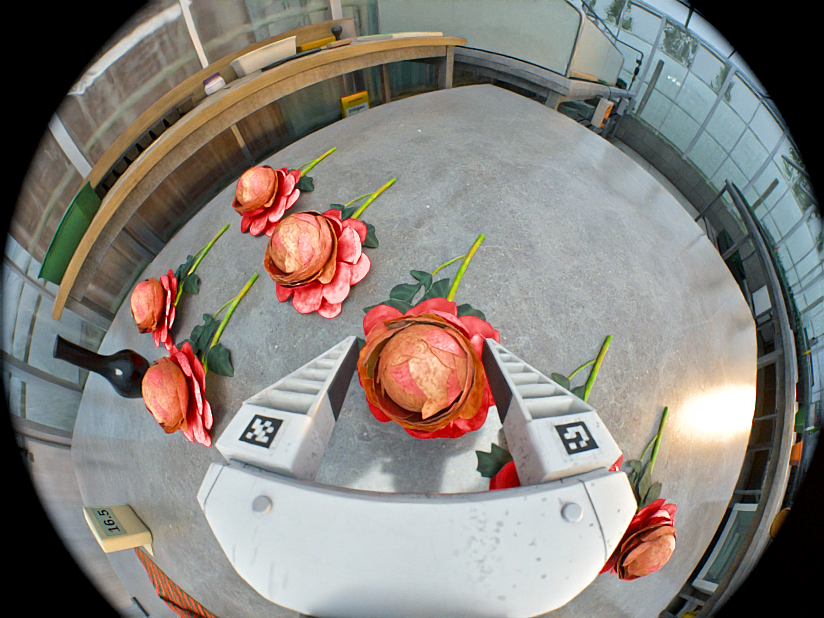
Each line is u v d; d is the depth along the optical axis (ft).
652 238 0.782
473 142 0.977
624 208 0.845
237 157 4.508
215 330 0.635
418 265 0.700
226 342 0.620
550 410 0.279
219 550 0.353
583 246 0.735
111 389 0.518
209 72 0.938
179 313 0.663
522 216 0.779
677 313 0.634
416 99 1.246
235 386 0.571
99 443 0.378
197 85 0.961
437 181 0.846
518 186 0.845
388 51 1.130
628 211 0.839
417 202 0.800
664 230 0.817
